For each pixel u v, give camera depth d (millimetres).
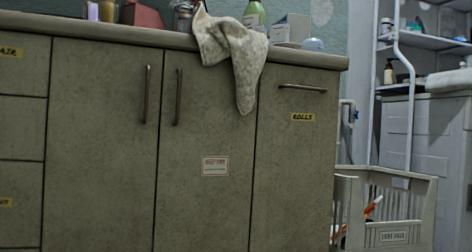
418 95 1410
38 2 1252
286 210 929
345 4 1653
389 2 1735
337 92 972
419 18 1637
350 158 1605
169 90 830
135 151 808
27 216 739
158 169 825
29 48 736
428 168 1340
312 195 953
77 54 767
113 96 792
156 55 820
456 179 1220
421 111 1393
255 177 900
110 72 789
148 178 818
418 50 1796
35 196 744
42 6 1256
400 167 1482
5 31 721
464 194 1195
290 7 1564
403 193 1410
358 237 1042
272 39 1054
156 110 822
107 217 791
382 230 1071
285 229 929
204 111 857
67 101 762
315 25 1604
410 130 1403
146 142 816
